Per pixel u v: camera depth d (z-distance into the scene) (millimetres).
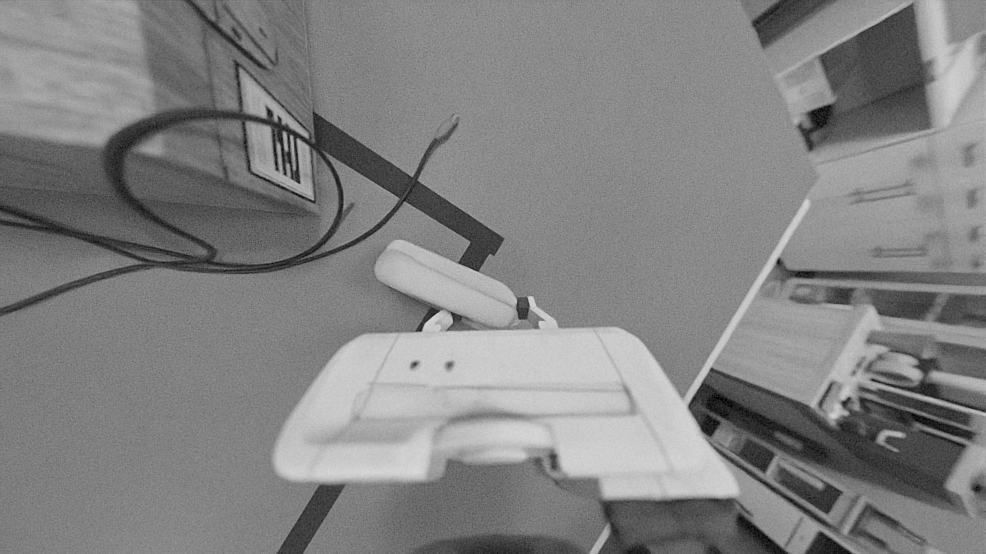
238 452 185
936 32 675
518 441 66
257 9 106
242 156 106
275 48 121
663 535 63
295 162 143
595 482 77
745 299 379
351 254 184
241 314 169
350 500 222
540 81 206
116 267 144
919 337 753
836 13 823
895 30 848
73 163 87
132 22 69
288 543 211
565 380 94
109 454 160
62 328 142
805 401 815
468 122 194
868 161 1004
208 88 90
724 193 311
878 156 973
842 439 992
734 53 271
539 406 87
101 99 69
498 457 73
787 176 349
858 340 824
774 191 345
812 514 1387
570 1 202
